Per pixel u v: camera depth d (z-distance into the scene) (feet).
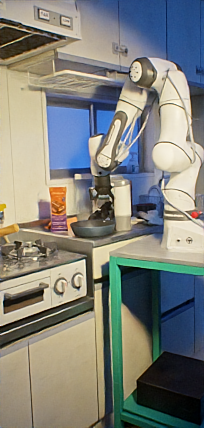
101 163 5.417
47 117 6.815
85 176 6.463
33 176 6.185
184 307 6.550
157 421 4.685
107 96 7.229
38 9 4.115
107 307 5.179
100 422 5.358
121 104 5.190
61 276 4.611
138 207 6.754
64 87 6.510
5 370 4.103
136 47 6.028
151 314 5.898
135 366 5.702
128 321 5.515
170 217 4.679
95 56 5.426
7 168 5.840
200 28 7.290
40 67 5.663
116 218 5.678
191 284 6.669
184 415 4.647
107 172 5.878
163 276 6.057
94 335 5.037
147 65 4.583
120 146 5.589
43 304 4.430
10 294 4.012
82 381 4.937
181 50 6.891
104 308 5.138
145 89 5.033
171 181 4.800
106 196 6.838
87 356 4.971
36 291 4.188
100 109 7.573
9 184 5.883
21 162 6.008
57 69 5.819
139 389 4.937
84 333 4.904
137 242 5.144
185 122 4.535
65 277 4.657
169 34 6.608
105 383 5.254
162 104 4.563
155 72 4.574
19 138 5.954
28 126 6.055
